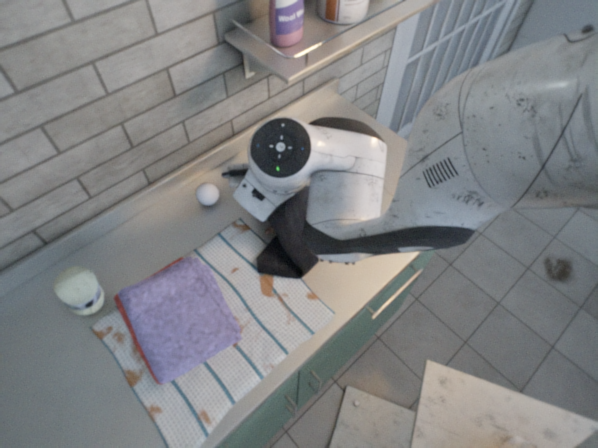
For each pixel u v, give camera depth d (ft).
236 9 2.441
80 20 1.880
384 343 5.200
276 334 2.403
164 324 2.337
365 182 1.560
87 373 2.264
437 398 2.339
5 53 1.756
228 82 2.772
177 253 2.720
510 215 6.421
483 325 5.361
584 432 2.250
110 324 2.420
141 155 2.647
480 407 2.315
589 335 5.308
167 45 2.273
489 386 2.382
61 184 2.366
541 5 5.898
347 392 4.808
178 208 2.938
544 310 5.500
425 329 5.315
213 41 2.472
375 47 3.783
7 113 1.916
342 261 1.622
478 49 5.829
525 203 0.838
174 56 2.349
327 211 1.565
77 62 1.991
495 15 5.466
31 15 1.734
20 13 1.702
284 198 1.903
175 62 2.379
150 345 2.264
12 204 2.230
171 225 2.851
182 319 2.356
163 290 2.458
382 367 5.022
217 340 2.287
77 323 2.429
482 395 2.352
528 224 6.326
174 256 2.707
